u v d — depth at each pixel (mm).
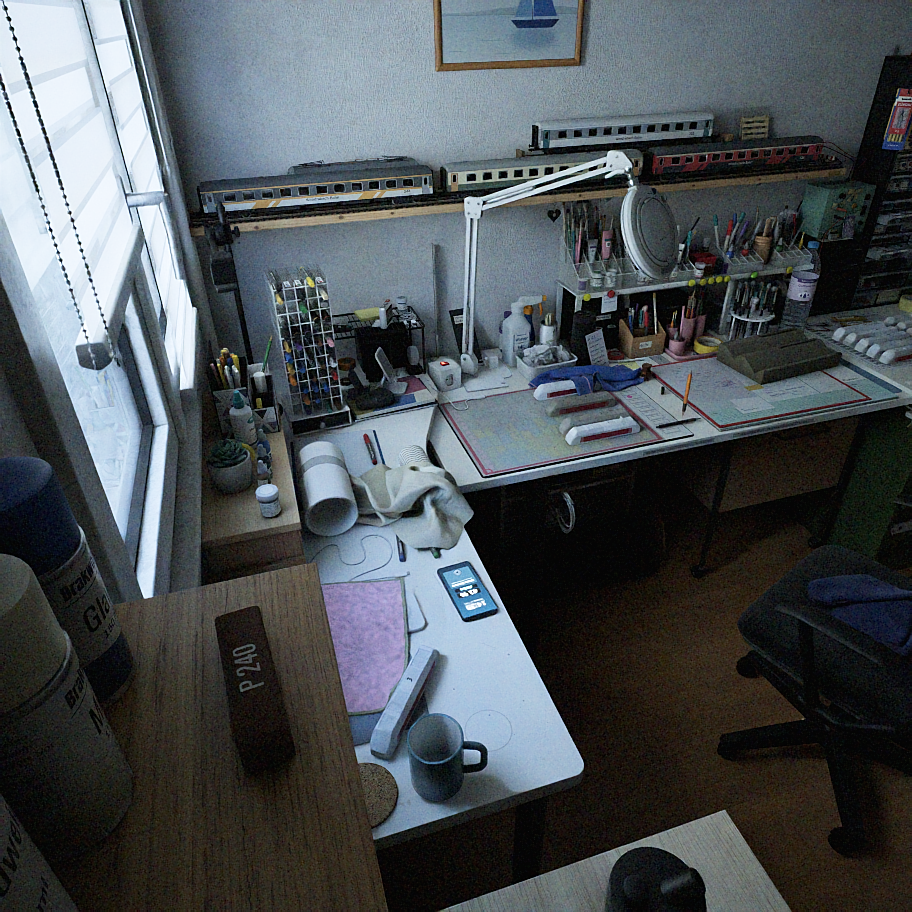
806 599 1664
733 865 800
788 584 1708
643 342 2256
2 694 245
